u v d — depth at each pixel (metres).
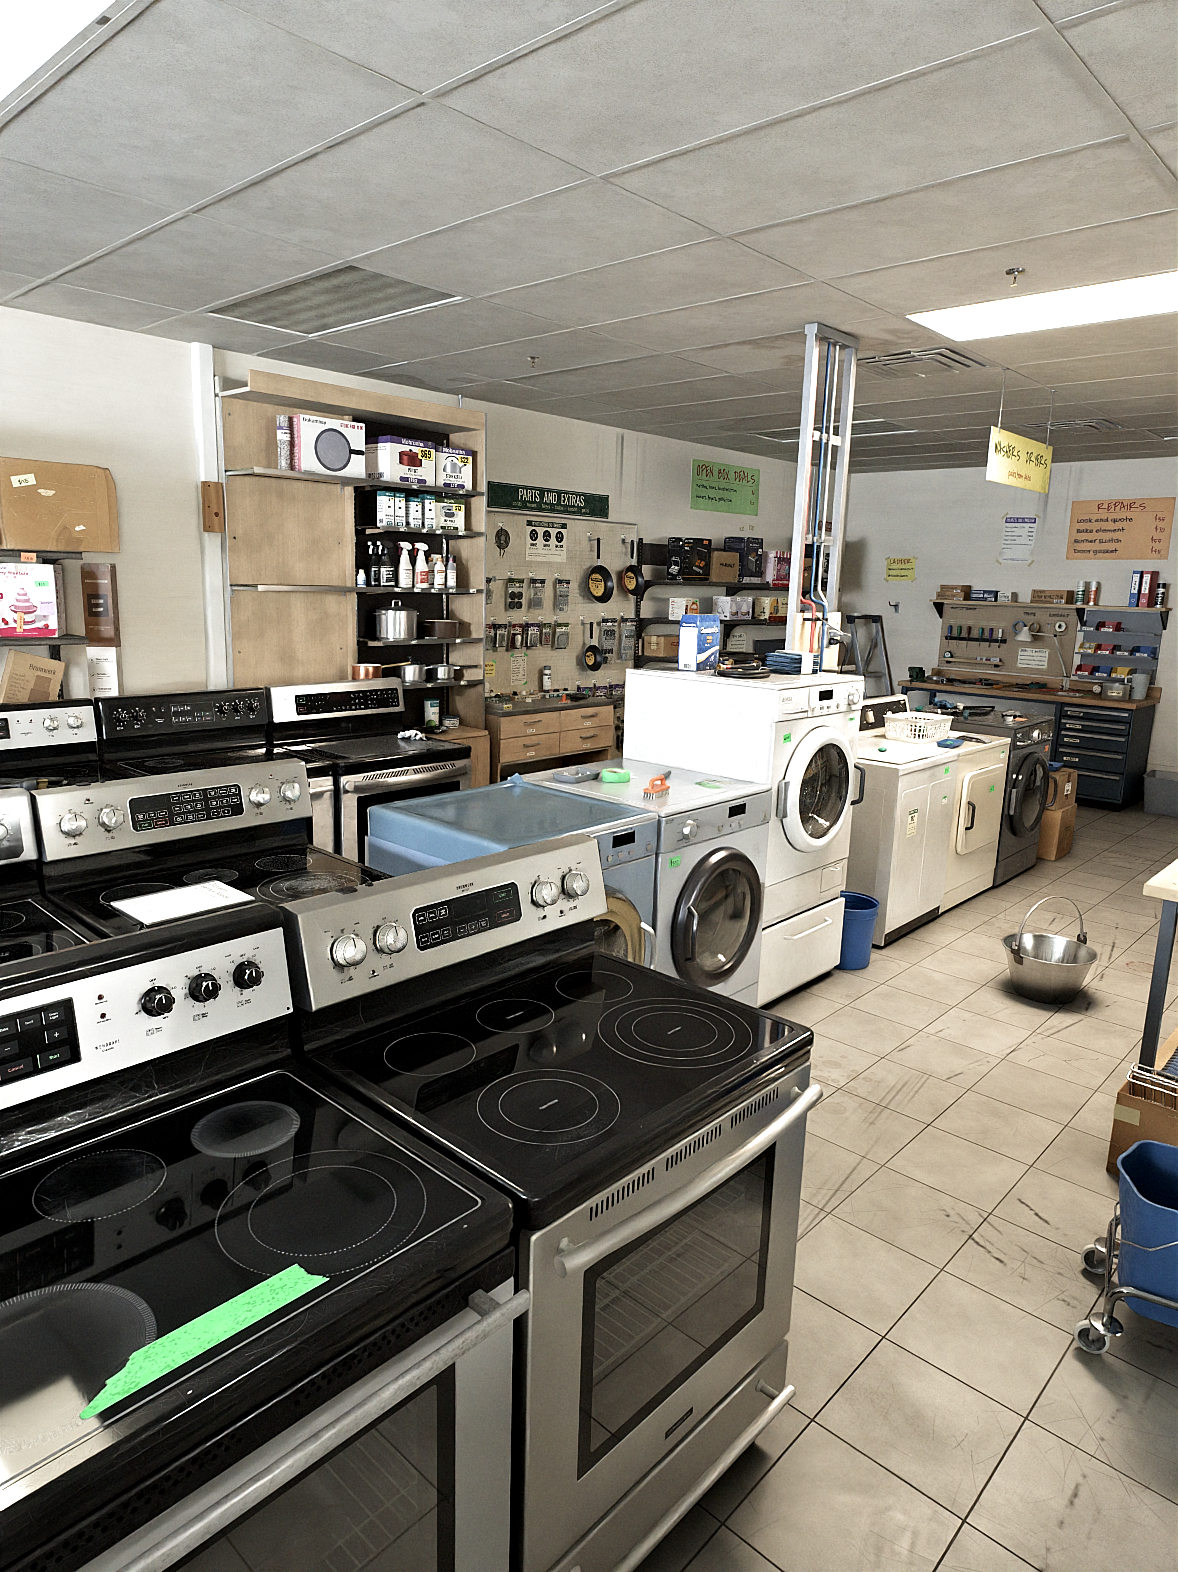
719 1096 1.658
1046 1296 2.500
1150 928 5.276
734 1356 1.863
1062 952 4.470
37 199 3.072
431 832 3.052
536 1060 1.739
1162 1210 2.210
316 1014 1.751
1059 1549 1.841
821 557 4.578
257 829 2.952
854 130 2.443
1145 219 2.966
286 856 2.926
